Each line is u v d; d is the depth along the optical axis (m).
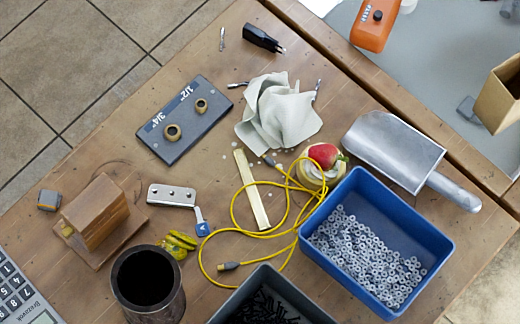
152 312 1.357
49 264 1.540
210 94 1.636
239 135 1.595
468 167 1.615
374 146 1.622
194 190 1.583
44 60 2.683
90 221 1.437
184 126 1.615
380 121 1.616
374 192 1.546
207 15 2.743
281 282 1.476
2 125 2.612
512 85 1.671
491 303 2.474
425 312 1.528
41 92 2.649
